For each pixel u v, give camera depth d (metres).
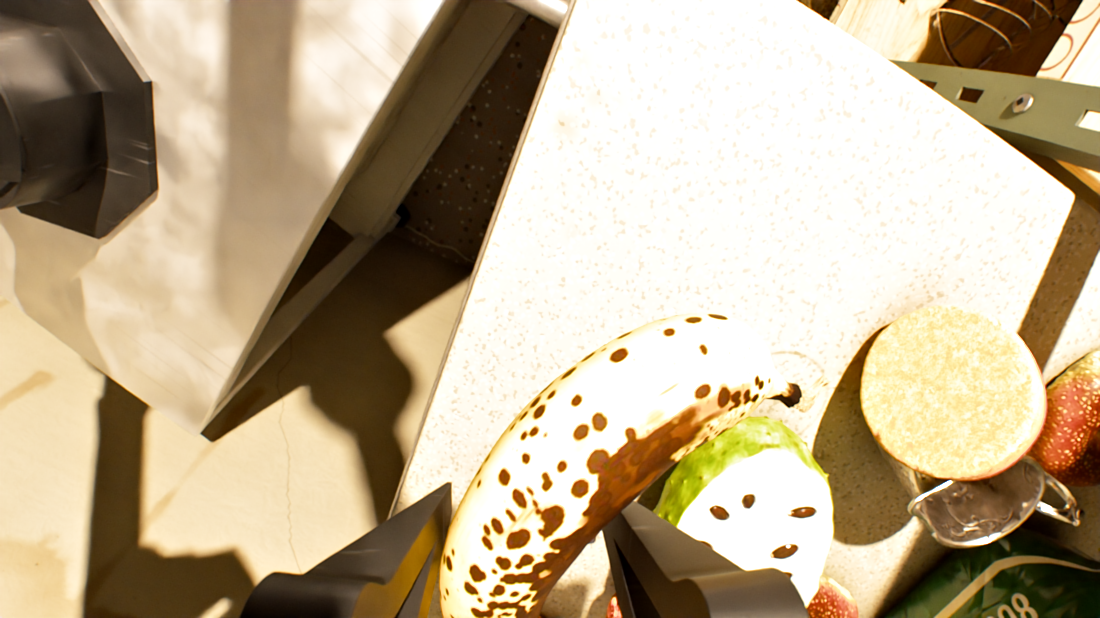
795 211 0.242
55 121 0.321
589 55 0.217
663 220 0.248
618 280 0.263
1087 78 0.249
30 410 0.493
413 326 0.925
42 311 0.456
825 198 0.238
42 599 0.377
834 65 0.213
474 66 0.805
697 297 0.265
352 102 0.359
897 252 0.248
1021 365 0.201
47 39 0.324
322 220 0.435
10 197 0.316
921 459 0.225
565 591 0.377
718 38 0.211
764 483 0.238
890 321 0.265
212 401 0.490
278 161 0.380
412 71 0.383
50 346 0.561
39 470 0.453
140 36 0.344
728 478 0.237
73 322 0.459
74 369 0.555
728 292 0.262
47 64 0.318
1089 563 0.273
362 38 0.340
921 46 0.535
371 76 0.351
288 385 0.688
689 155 0.233
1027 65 0.533
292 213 0.398
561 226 0.252
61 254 0.427
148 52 0.349
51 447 0.476
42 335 0.567
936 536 0.244
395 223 1.067
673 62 0.217
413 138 0.860
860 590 0.363
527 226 0.253
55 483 0.452
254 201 0.396
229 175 0.387
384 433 0.698
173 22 0.339
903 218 0.240
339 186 0.412
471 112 1.048
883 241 0.246
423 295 1.022
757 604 0.083
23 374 0.518
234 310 0.441
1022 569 0.282
